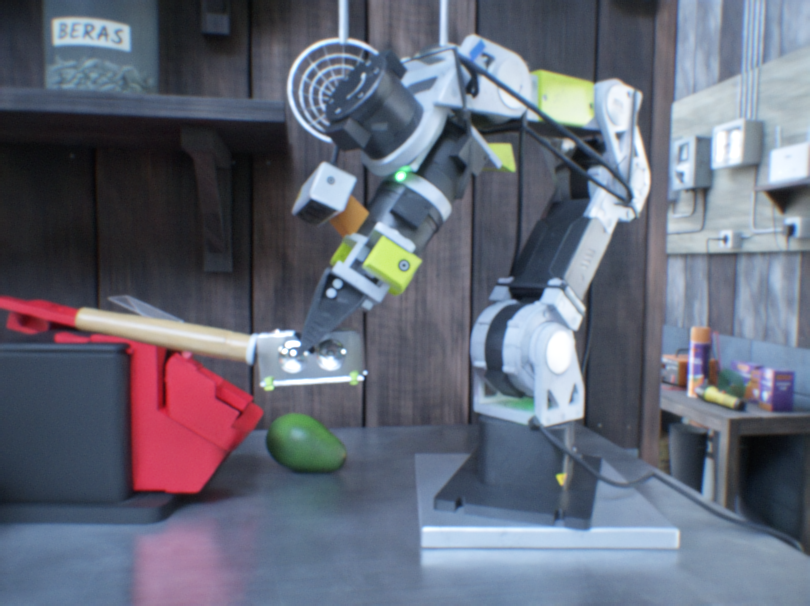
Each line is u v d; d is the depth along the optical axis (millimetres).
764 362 2355
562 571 476
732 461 2031
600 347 938
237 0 826
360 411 889
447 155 485
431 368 900
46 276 813
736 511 2234
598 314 934
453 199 498
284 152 827
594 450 788
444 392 906
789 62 2213
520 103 461
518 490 571
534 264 610
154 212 829
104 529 540
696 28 2769
